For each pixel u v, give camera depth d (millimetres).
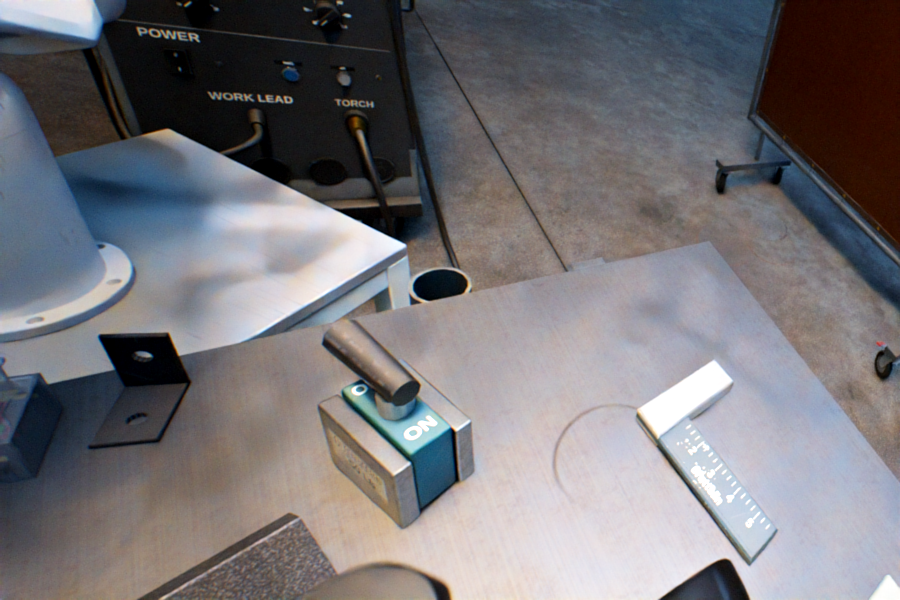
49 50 235
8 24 209
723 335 537
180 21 981
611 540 349
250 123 1092
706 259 618
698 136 2811
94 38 240
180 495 276
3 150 394
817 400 526
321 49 1135
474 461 349
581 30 3189
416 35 2344
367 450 283
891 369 1926
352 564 285
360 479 303
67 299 456
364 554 290
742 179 2666
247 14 1033
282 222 615
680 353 495
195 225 567
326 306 583
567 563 329
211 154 641
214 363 326
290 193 648
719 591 146
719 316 555
